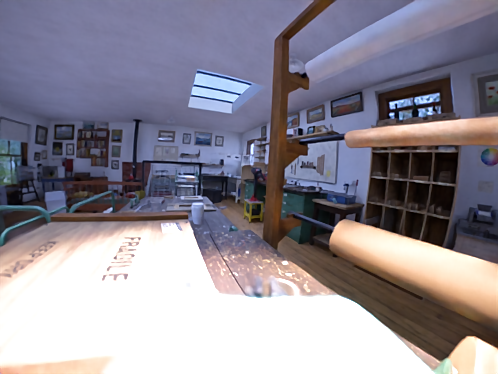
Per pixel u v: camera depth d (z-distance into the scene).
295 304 0.069
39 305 0.099
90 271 0.190
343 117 2.562
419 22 0.223
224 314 0.059
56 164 3.499
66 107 2.583
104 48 1.246
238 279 0.414
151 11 0.935
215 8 1.011
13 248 0.160
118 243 0.304
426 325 0.757
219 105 4.008
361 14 0.896
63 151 3.583
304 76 0.687
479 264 0.172
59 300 0.118
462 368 0.057
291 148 0.712
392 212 1.659
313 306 0.065
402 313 0.942
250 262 0.510
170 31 1.234
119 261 0.241
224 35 1.381
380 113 2.049
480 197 0.930
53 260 0.179
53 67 1.248
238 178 5.472
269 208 0.702
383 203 1.568
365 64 1.564
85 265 0.200
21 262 0.142
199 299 0.071
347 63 0.467
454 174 1.153
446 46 0.851
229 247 0.606
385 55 1.301
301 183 3.608
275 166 0.663
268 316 0.058
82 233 0.302
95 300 0.142
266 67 2.012
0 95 1.337
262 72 2.153
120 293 0.170
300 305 0.067
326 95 2.663
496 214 0.697
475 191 0.974
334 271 1.742
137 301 0.166
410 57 1.186
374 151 1.610
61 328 0.089
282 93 0.629
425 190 1.450
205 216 1.230
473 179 0.992
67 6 0.620
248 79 2.385
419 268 0.259
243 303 0.070
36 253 0.176
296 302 0.071
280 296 0.115
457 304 0.173
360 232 0.435
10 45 0.684
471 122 0.188
